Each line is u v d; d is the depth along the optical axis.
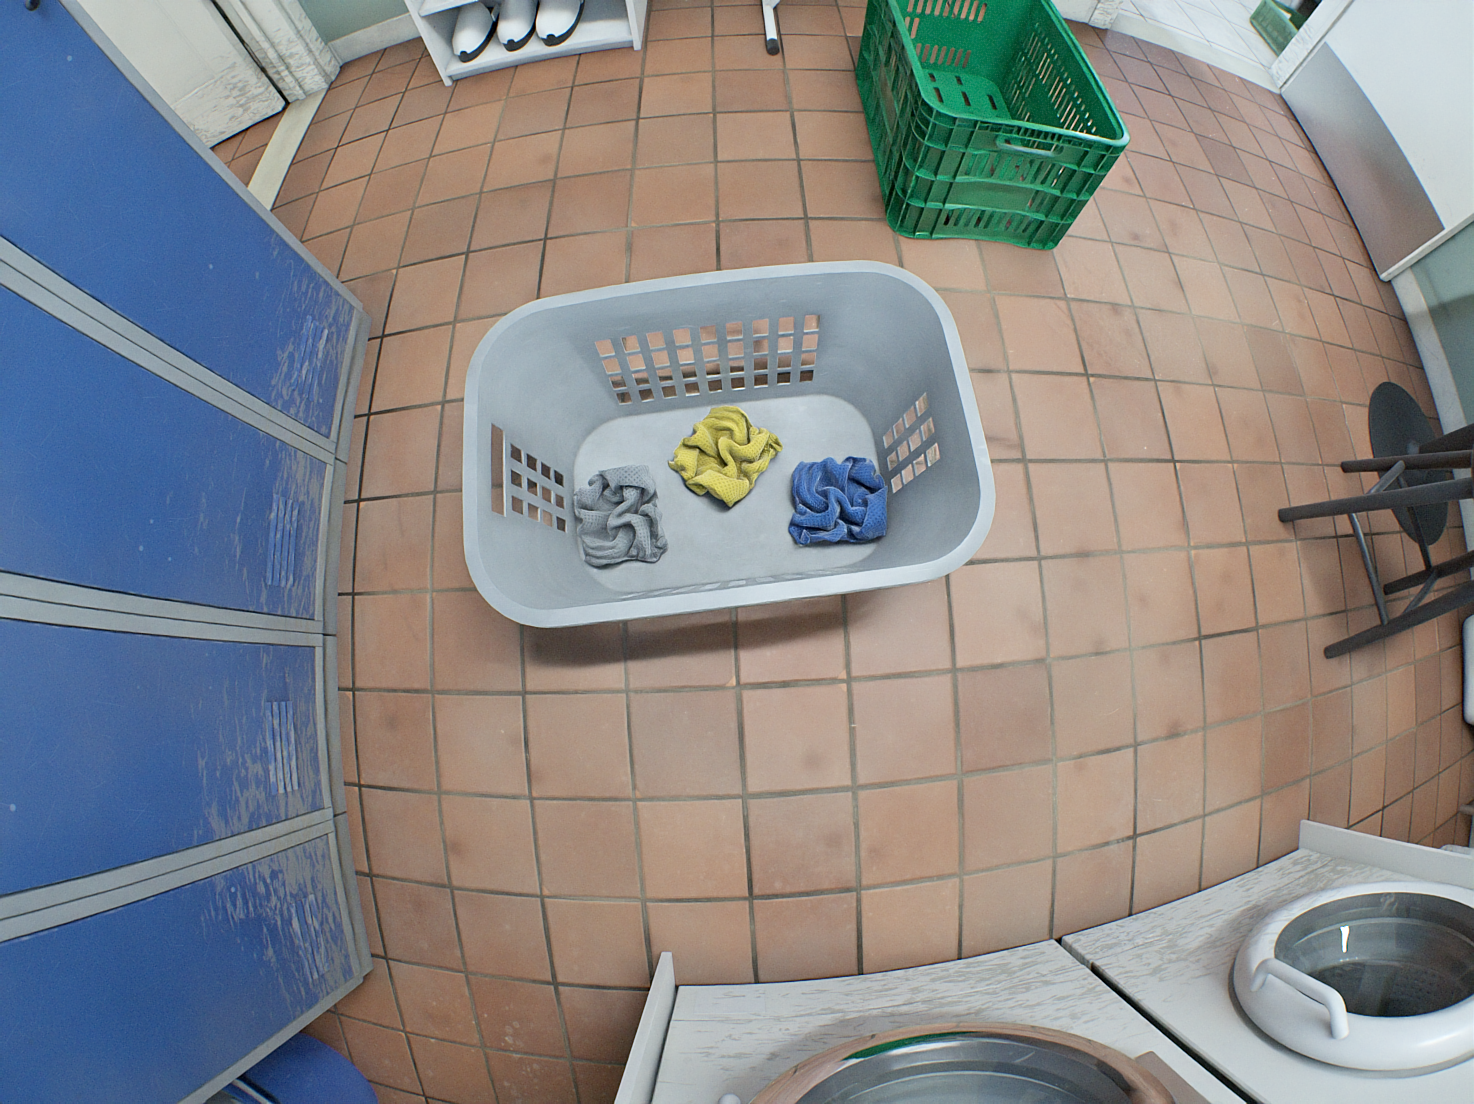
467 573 0.862
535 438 0.767
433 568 0.862
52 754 0.279
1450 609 0.565
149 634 0.453
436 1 0.830
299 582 0.740
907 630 0.858
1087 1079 0.391
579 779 0.814
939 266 0.965
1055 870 0.796
